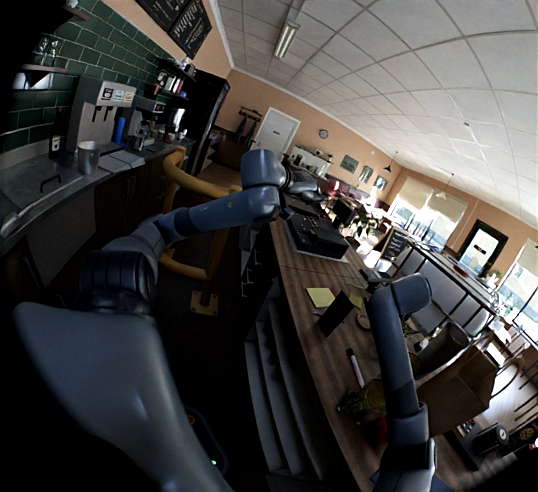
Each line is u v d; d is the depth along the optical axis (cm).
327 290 80.1
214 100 233.3
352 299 80.4
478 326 78.6
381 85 227.3
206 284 116.1
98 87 46.4
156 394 5.5
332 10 114.9
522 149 127.8
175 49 132.0
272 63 311.5
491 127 146.8
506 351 199.0
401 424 14.7
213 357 91.3
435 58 115.7
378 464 14.4
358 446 20.0
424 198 586.1
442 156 352.0
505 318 195.9
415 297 28.5
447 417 18.4
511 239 299.1
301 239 104.1
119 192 84.1
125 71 79.7
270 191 31.6
